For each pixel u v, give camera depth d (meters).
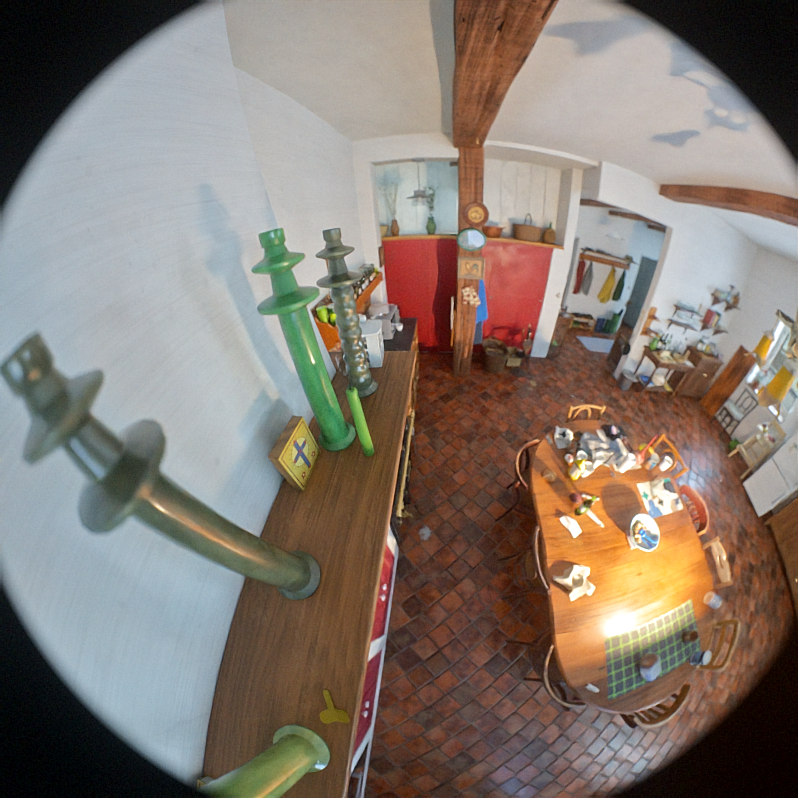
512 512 2.054
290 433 0.368
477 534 1.931
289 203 1.091
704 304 2.096
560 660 0.660
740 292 1.666
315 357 0.351
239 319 0.339
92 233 0.088
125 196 0.108
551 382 3.413
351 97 0.847
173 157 0.145
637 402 2.963
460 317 2.985
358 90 0.775
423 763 0.486
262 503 0.359
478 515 2.070
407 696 0.949
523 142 1.556
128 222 0.126
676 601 0.652
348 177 1.792
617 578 0.908
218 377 0.300
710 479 1.756
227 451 0.306
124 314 0.153
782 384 0.206
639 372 3.203
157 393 0.202
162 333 0.207
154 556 0.155
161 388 0.208
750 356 1.677
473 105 0.843
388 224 3.102
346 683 0.176
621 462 1.493
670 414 2.698
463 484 2.323
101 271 0.113
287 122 0.792
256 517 0.339
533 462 1.606
